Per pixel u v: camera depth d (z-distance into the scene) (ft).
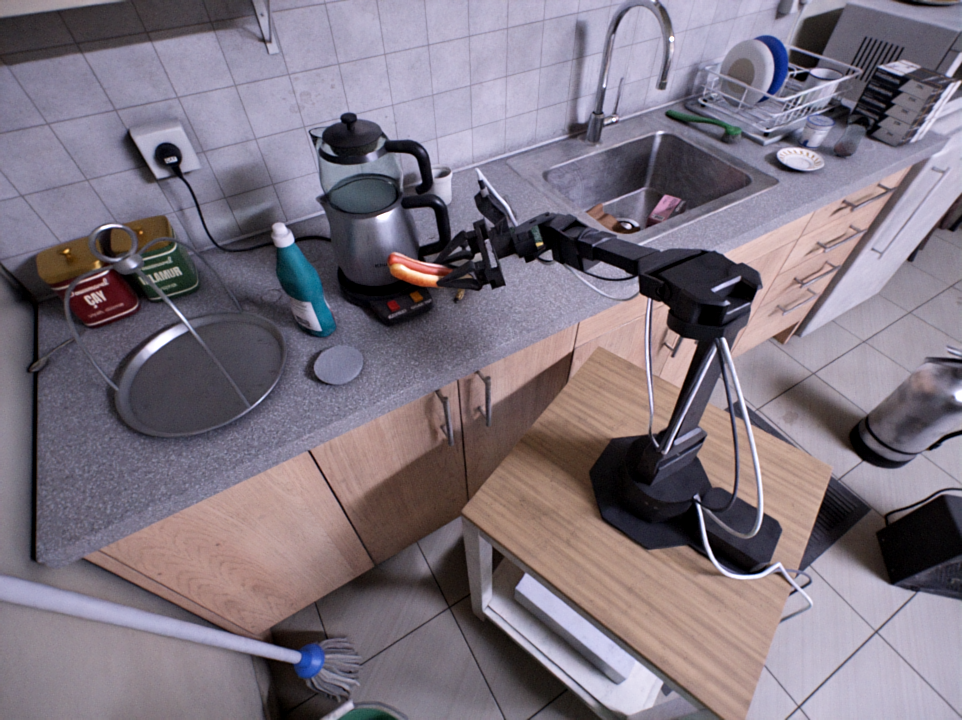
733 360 6.578
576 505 2.735
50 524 2.207
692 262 1.886
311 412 2.582
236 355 2.832
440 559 4.932
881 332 6.877
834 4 5.358
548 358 3.544
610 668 3.654
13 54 2.403
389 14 3.129
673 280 1.813
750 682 2.193
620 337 3.934
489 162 4.274
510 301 3.120
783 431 5.858
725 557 2.513
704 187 4.489
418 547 5.010
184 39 2.692
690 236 3.543
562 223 2.525
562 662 3.913
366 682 4.264
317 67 3.114
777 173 4.091
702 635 2.314
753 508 2.532
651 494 2.491
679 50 4.590
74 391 2.692
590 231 2.384
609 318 3.624
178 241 2.416
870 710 4.106
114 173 2.930
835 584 4.741
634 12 4.064
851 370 6.444
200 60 2.787
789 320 6.113
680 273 1.840
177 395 2.649
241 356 2.826
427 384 2.744
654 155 4.742
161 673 2.732
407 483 3.687
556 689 4.215
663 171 4.812
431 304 3.028
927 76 4.115
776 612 2.375
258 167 3.327
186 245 2.471
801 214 3.860
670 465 2.418
